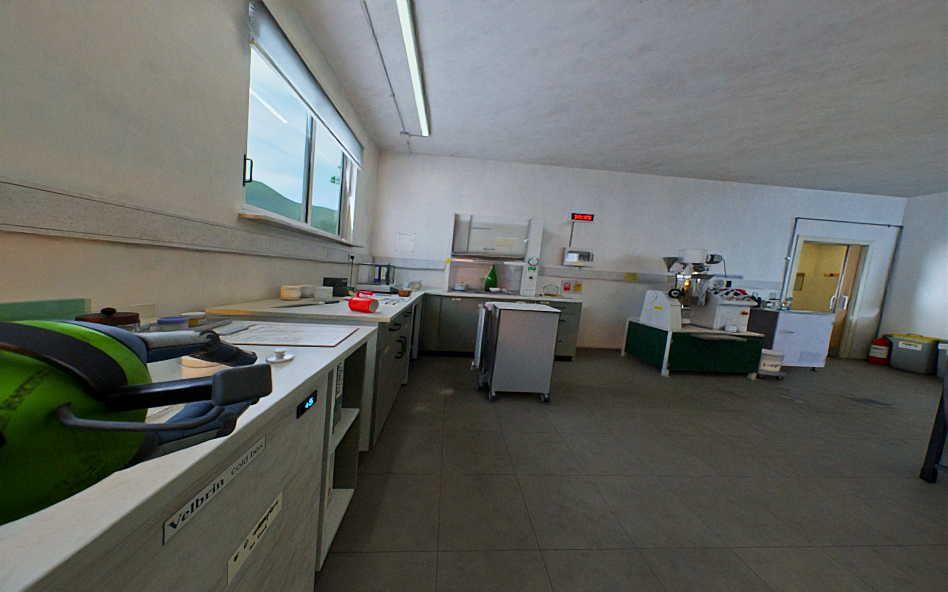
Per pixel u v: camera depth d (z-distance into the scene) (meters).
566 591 0.770
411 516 0.976
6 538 0.188
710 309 2.836
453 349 2.788
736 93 1.937
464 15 1.474
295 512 0.549
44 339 0.093
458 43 1.656
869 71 1.680
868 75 1.711
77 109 0.692
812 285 5.608
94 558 0.194
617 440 1.523
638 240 3.516
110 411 0.104
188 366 0.426
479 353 1.953
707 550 0.916
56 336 0.096
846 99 1.930
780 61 1.646
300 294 1.506
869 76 1.718
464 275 3.303
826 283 5.403
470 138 2.809
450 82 2.000
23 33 0.597
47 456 0.089
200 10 0.975
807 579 0.842
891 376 3.115
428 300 2.728
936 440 1.321
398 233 3.306
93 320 0.504
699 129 2.404
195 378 0.111
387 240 3.308
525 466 1.269
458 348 2.790
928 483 1.320
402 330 1.711
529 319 1.887
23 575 0.168
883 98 1.899
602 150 2.895
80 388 0.097
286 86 1.435
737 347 2.654
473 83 1.996
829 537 0.993
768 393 2.365
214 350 0.187
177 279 0.991
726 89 1.904
